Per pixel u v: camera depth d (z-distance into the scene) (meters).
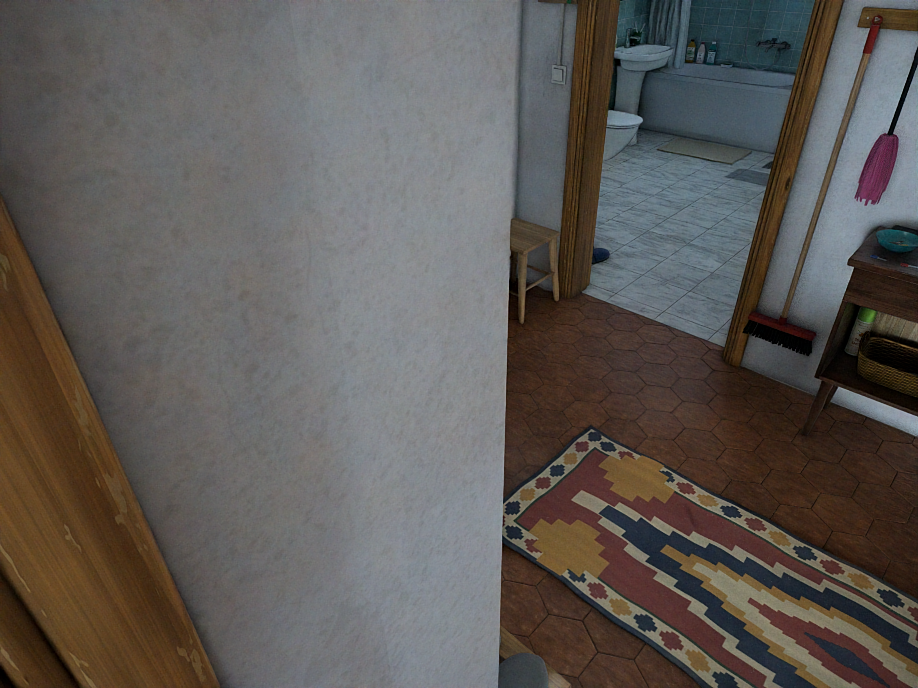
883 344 2.418
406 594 0.515
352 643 0.482
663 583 2.016
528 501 2.311
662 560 2.088
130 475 0.286
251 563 0.367
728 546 2.126
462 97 0.351
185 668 0.328
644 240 4.172
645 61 5.328
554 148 3.209
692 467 2.444
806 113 2.331
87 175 0.228
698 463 2.461
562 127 3.123
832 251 2.488
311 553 0.404
